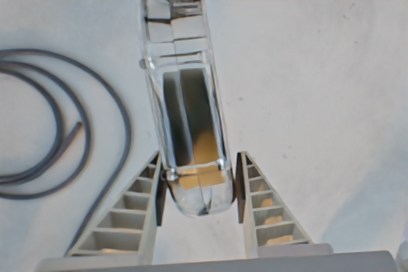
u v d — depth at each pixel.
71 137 0.320
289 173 0.380
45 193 0.327
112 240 0.120
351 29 0.357
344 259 0.100
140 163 0.343
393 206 0.418
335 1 0.347
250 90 0.350
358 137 0.387
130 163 0.341
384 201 0.414
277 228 0.133
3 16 0.291
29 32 0.298
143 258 0.108
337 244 0.414
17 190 0.325
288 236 0.138
